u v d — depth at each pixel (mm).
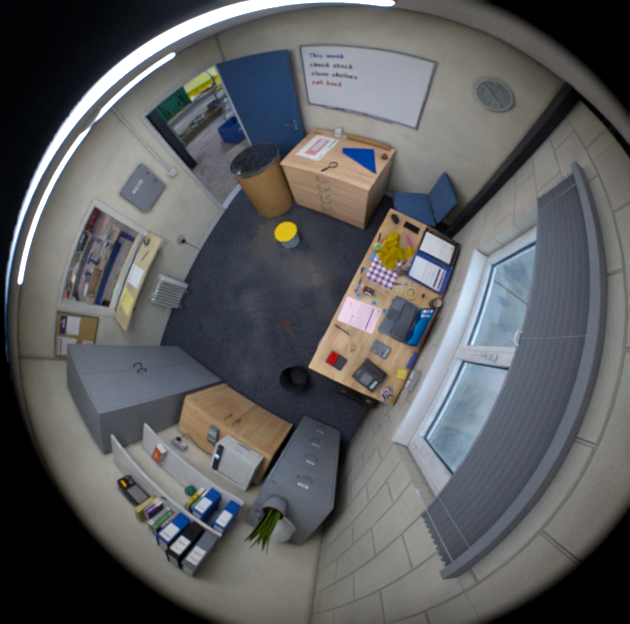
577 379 275
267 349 2389
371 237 2563
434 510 470
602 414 181
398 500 738
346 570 516
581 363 280
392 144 1751
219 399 1853
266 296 2465
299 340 2406
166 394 1336
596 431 175
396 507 707
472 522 307
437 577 212
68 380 547
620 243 211
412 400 1334
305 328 2423
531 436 353
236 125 2446
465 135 1234
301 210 2610
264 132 1935
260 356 2378
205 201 2173
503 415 502
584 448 183
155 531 306
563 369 350
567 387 314
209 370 2345
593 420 200
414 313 1687
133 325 1773
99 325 1201
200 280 2490
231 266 2513
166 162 1262
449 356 1281
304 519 946
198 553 328
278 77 1026
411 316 1683
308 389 2337
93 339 1119
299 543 901
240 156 1743
